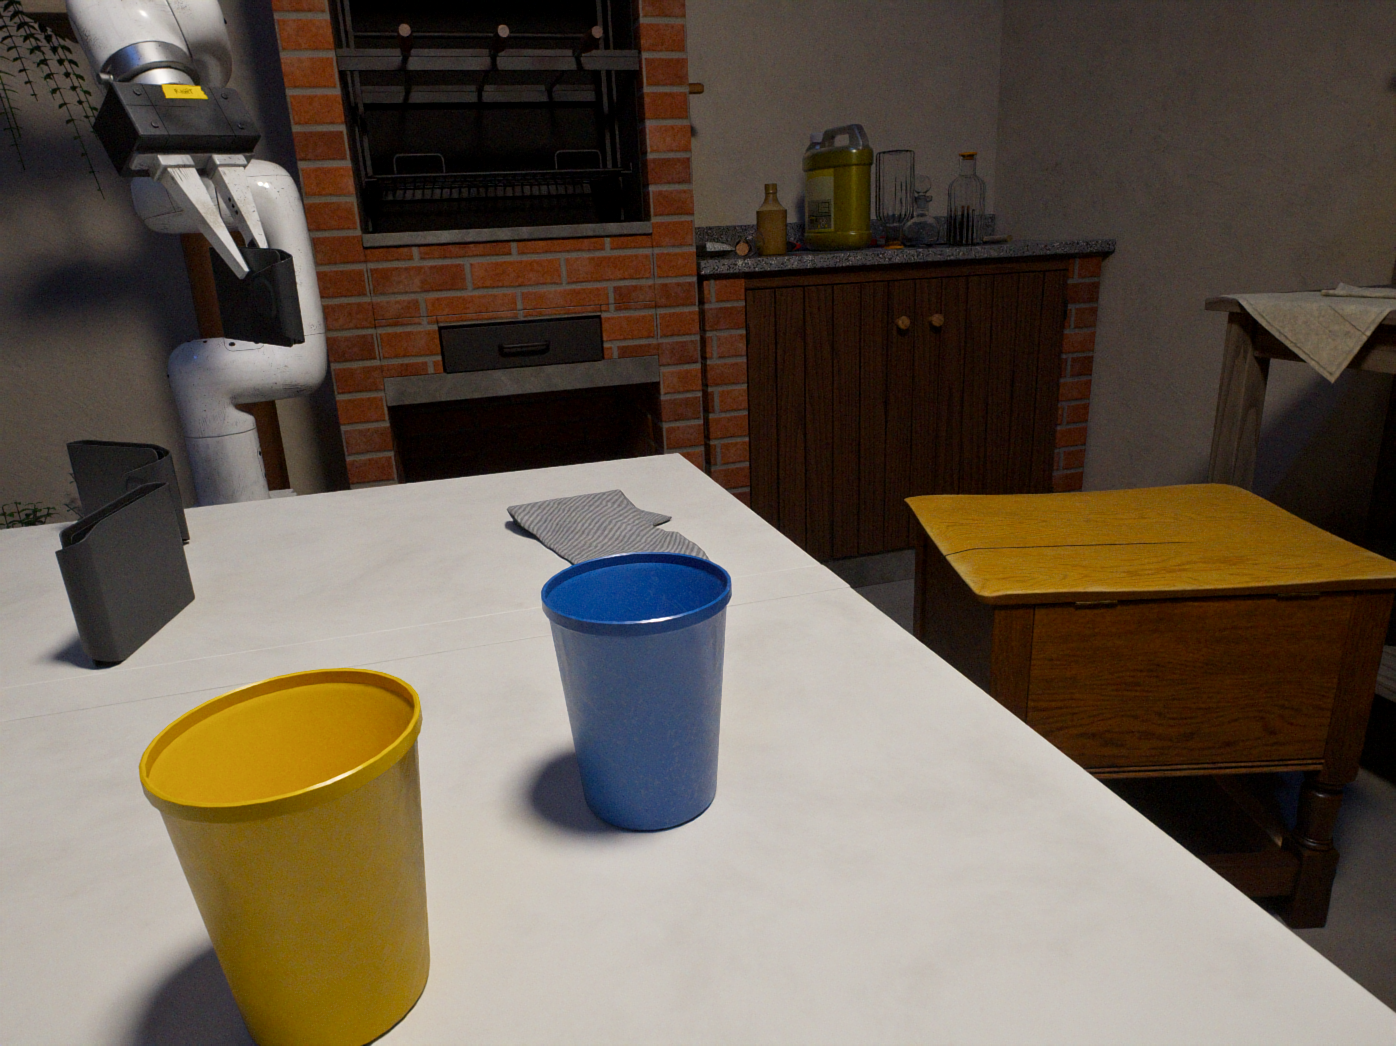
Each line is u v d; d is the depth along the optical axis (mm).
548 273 1917
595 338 1977
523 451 2512
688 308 2024
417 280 1847
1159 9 2093
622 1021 269
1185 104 2059
